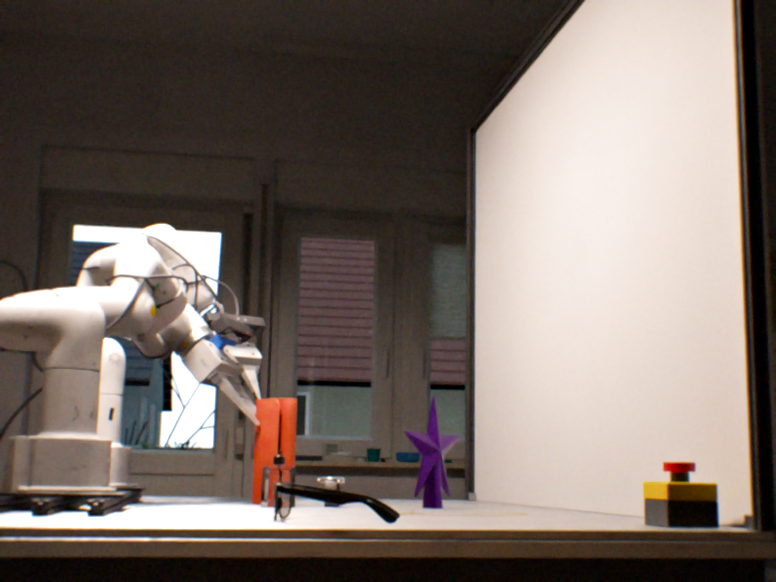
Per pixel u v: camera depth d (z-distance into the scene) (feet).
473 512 5.454
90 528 3.488
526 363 7.047
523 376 7.099
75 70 15.396
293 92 15.886
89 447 4.773
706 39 4.689
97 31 15.293
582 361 6.019
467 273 8.474
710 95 4.626
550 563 3.789
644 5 5.385
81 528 3.482
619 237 5.567
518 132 7.480
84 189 15.239
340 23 14.885
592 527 3.993
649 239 5.190
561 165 6.536
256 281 15.333
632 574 3.842
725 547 3.893
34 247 14.914
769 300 4.089
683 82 4.898
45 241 15.415
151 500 6.692
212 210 15.893
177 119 15.527
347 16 14.654
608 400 5.612
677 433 4.790
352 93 16.037
